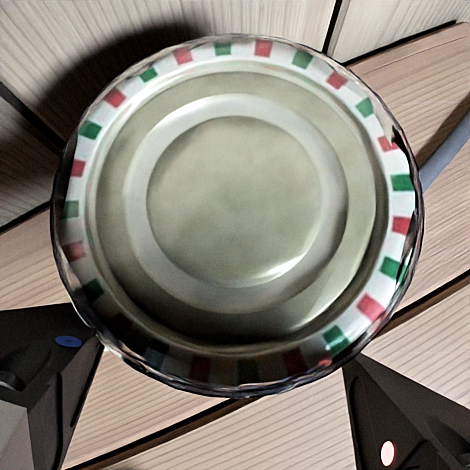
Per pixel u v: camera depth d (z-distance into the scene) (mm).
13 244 203
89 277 90
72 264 91
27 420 53
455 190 201
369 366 111
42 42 112
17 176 174
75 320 93
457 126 201
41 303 198
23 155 162
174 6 125
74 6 106
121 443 187
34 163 172
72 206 93
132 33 128
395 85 212
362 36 201
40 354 74
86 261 91
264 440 184
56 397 70
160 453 184
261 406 187
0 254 203
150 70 98
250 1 139
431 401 93
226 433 185
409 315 193
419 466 72
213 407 202
